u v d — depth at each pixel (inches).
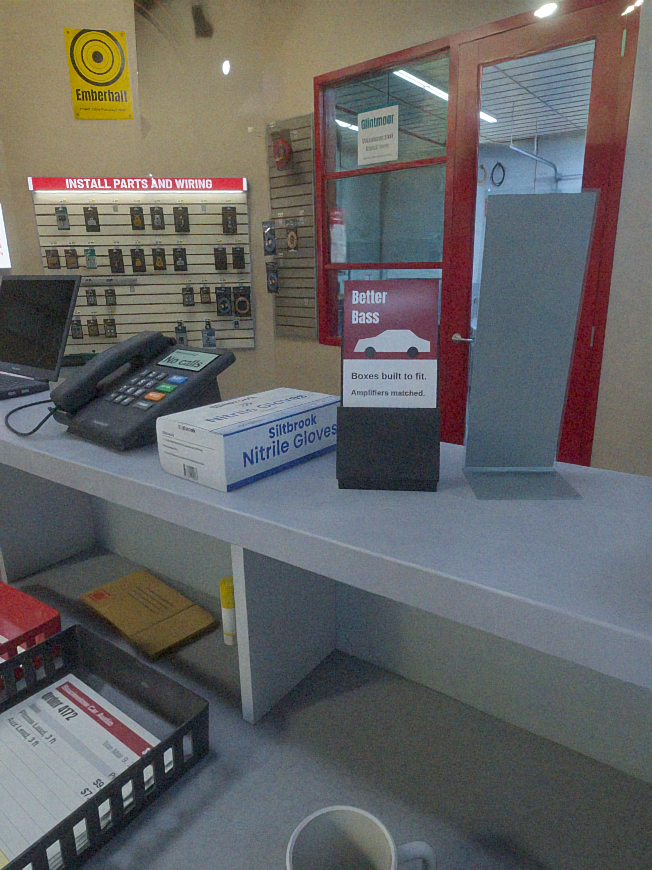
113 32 165.19
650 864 20.08
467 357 148.81
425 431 23.85
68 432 33.72
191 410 27.61
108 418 30.74
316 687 28.76
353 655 31.14
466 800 22.59
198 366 32.58
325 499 23.47
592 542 19.51
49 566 40.91
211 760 24.62
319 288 176.73
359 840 18.37
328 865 18.71
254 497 23.80
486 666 26.44
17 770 23.74
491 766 24.08
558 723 25.02
